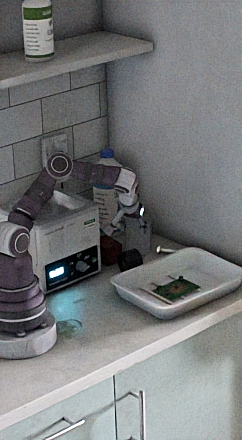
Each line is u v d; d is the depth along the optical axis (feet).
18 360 7.371
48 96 8.827
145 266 8.397
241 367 8.514
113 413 7.577
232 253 8.643
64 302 8.169
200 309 7.996
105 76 9.197
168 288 8.266
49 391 6.986
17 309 7.301
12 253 7.211
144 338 7.613
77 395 7.256
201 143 8.539
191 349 7.986
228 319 8.198
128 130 9.204
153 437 7.985
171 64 8.530
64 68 8.031
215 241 8.761
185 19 8.248
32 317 7.360
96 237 8.436
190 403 8.180
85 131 9.224
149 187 9.215
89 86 9.103
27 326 7.358
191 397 8.166
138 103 8.993
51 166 7.337
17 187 8.876
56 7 8.633
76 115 9.098
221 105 8.232
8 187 8.809
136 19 8.690
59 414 7.187
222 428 8.588
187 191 8.846
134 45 8.507
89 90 9.117
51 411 7.123
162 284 8.384
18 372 7.221
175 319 7.863
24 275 7.297
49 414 7.118
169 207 9.087
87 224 8.324
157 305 7.770
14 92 8.562
